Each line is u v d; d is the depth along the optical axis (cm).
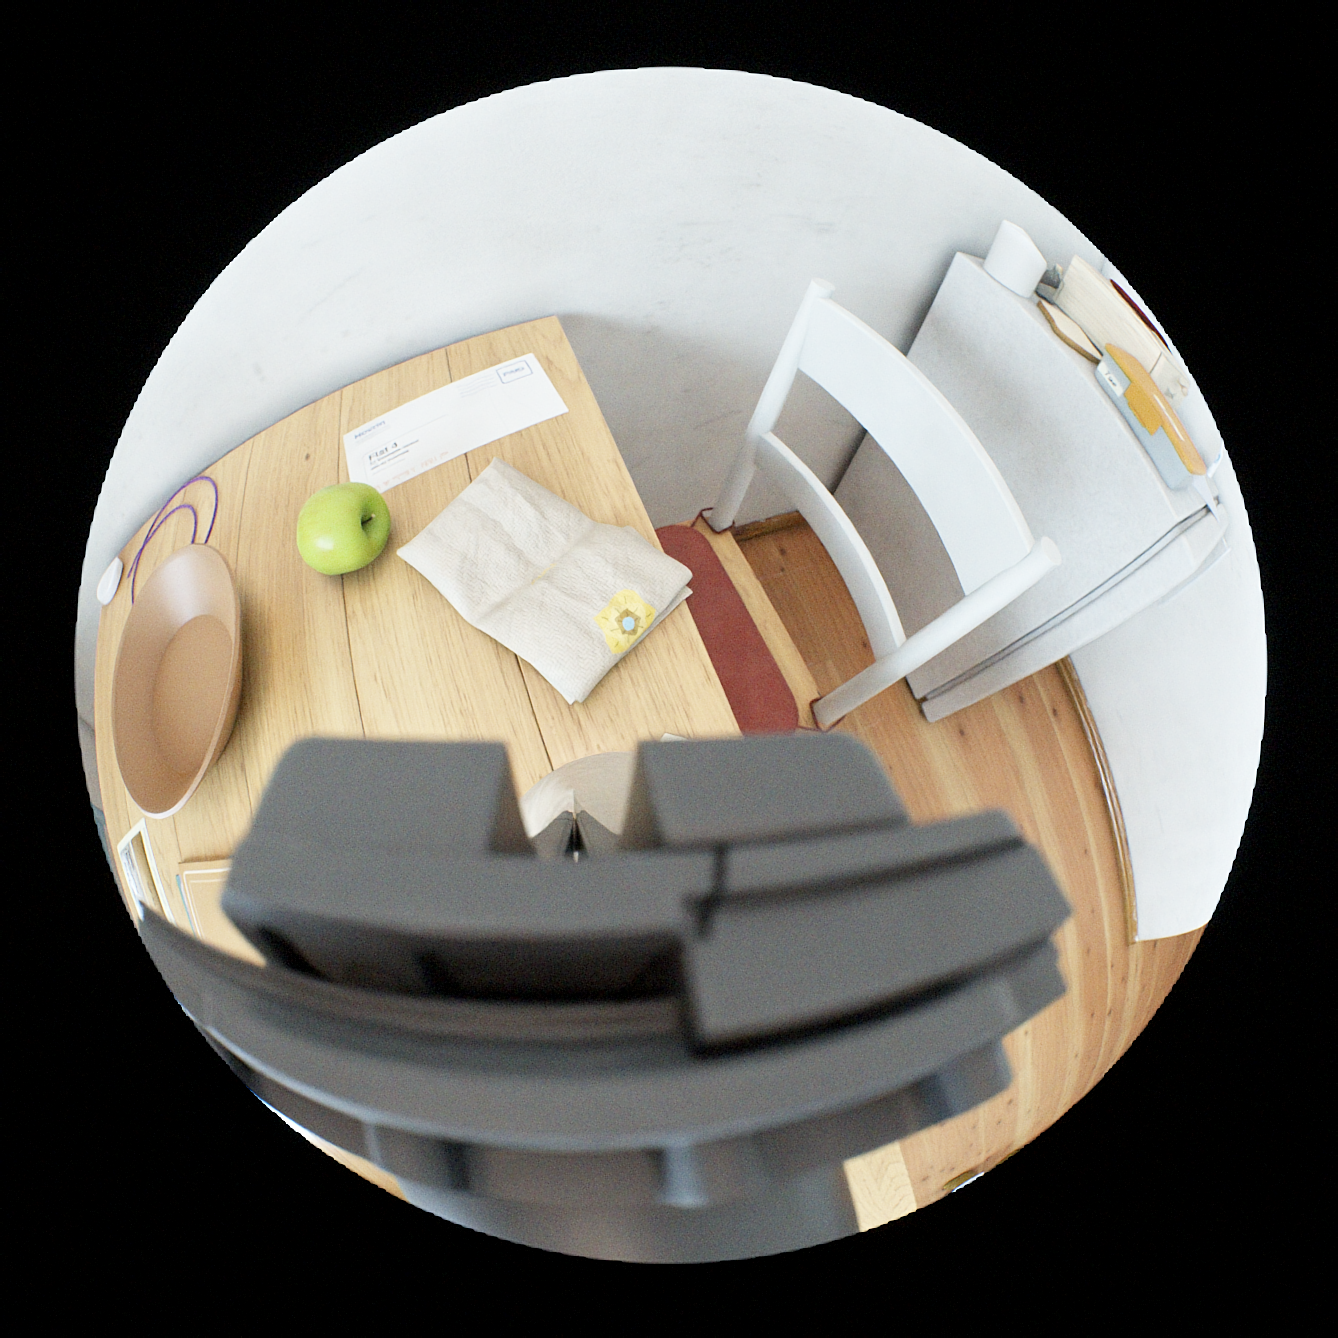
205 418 37.3
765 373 76.2
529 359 48.2
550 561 40.1
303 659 36.6
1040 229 42.7
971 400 67.7
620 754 23.5
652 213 42.7
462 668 37.5
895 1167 25.1
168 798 26.8
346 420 44.8
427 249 36.8
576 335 57.5
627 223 43.3
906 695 118.8
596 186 36.9
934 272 59.1
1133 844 101.3
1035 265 41.9
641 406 74.8
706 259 51.6
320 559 34.2
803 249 52.7
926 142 28.6
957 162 31.5
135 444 28.0
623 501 43.0
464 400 45.8
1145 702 93.9
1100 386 44.1
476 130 22.8
